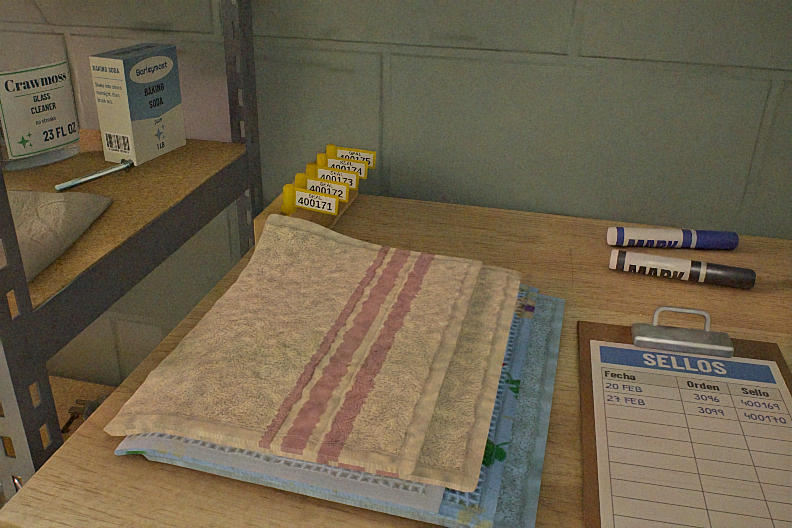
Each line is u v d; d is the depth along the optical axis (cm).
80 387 111.4
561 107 80.7
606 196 83.8
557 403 52.7
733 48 74.1
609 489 44.3
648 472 45.7
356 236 77.6
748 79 75.1
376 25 81.7
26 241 60.9
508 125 83.0
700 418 50.5
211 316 58.9
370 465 43.2
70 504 43.2
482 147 84.8
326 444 44.5
